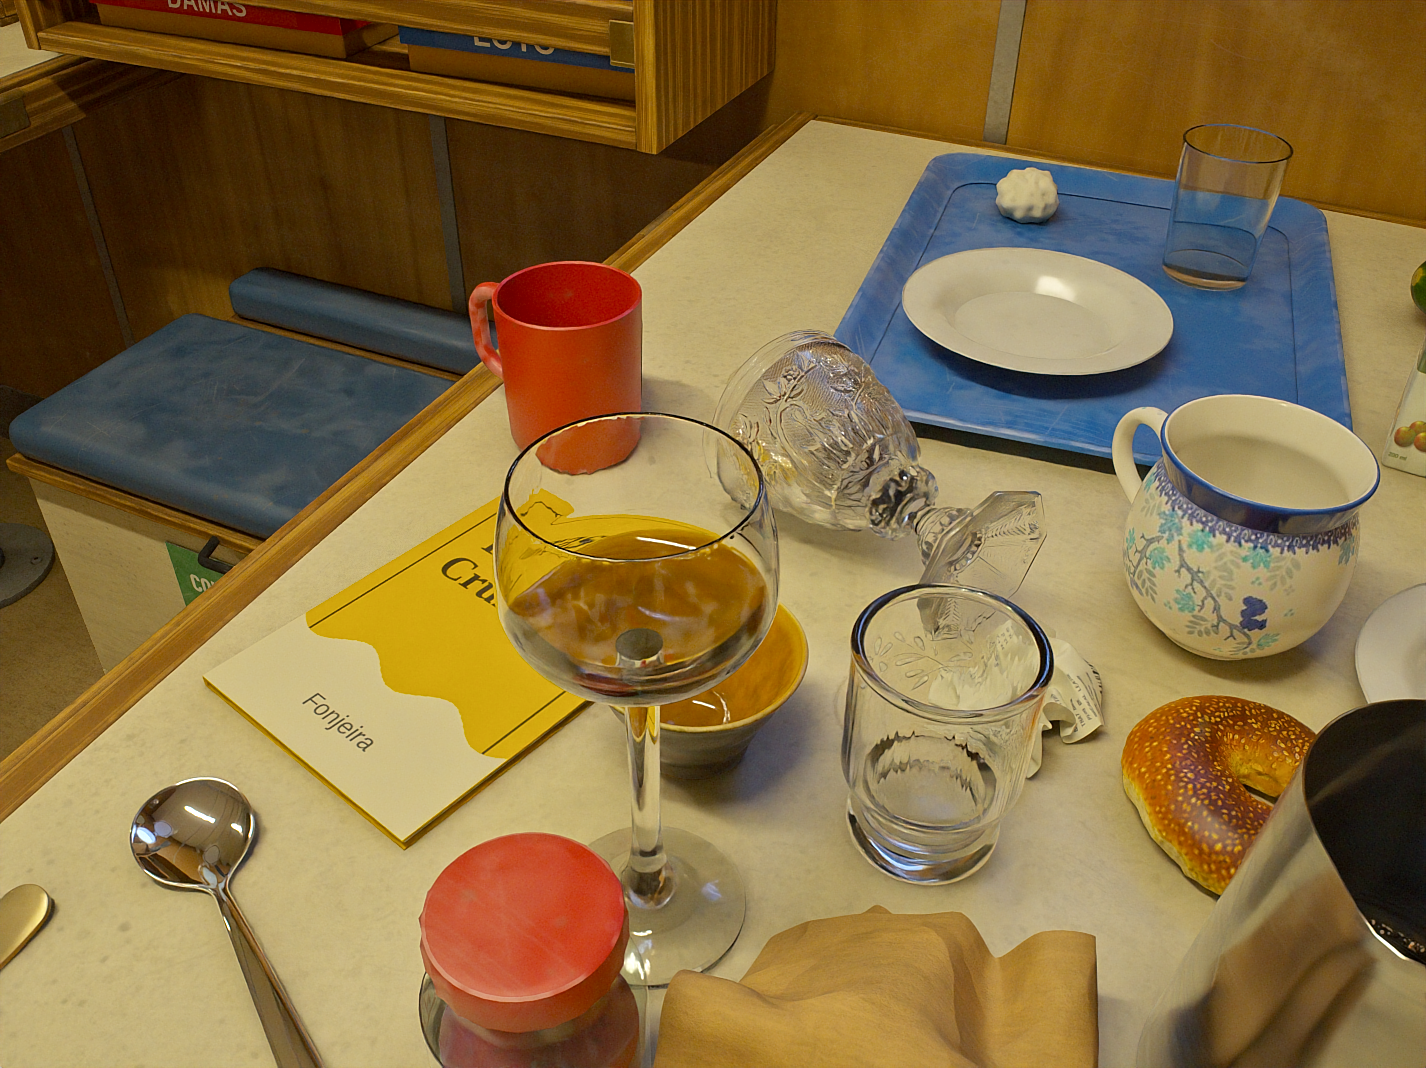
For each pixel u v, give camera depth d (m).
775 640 0.515
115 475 1.244
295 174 1.480
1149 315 0.788
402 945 0.455
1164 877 0.480
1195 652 0.576
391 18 1.021
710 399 0.753
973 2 1.041
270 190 1.512
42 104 1.258
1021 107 1.073
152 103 1.516
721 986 0.380
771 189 1.006
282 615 0.598
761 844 0.493
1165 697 0.557
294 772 0.521
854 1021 0.362
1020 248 0.860
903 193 1.002
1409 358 0.799
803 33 1.119
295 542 0.643
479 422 0.733
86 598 1.448
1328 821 0.389
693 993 0.380
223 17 1.140
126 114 1.546
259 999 0.430
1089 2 1.001
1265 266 0.897
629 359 0.672
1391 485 0.687
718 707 0.534
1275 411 0.566
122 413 1.299
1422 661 0.555
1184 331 0.818
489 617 0.588
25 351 1.934
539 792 0.513
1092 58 1.025
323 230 1.511
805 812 0.506
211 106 1.477
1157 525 0.543
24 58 1.292
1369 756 0.367
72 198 1.681
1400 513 0.666
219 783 0.501
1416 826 0.383
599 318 0.716
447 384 1.345
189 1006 0.434
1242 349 0.800
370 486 0.682
